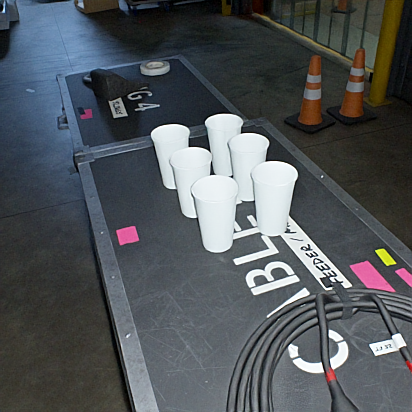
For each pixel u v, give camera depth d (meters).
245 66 4.038
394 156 2.661
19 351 1.653
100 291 1.879
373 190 2.388
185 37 4.866
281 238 0.905
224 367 0.672
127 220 0.976
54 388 1.525
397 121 3.029
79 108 1.625
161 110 1.580
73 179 2.607
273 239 0.904
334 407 0.582
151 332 0.730
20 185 2.579
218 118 1.084
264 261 0.853
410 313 0.699
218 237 0.851
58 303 1.835
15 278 1.964
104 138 1.424
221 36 4.838
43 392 1.514
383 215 2.211
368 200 2.317
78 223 2.265
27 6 6.495
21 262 2.046
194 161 0.967
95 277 1.948
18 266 2.026
